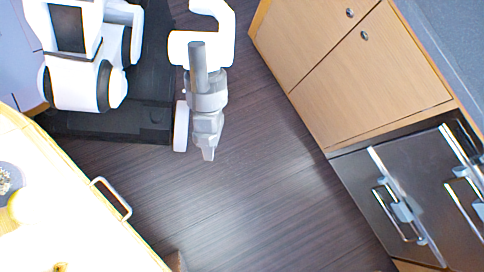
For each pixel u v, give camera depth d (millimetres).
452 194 930
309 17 1162
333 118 1370
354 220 1662
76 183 758
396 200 1226
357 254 1636
